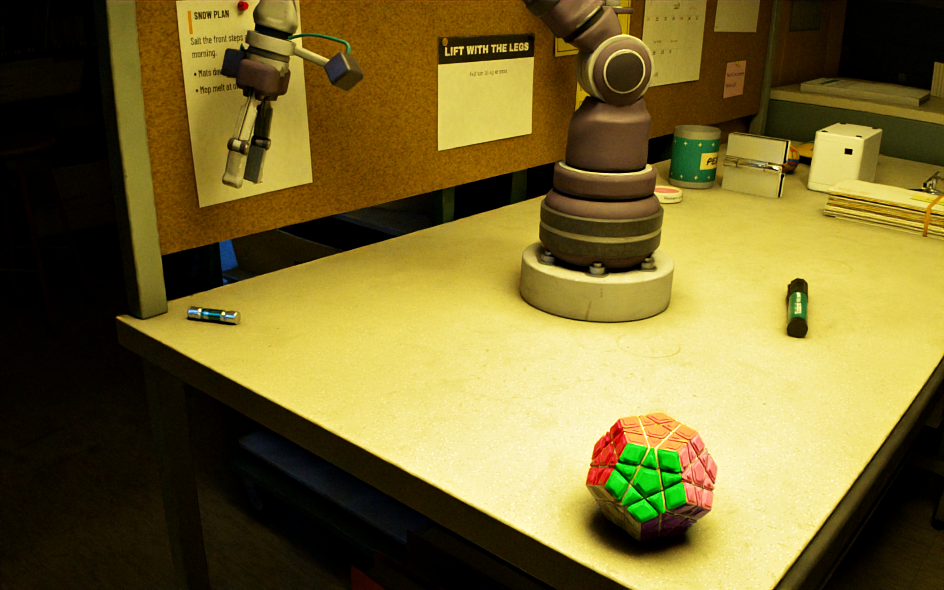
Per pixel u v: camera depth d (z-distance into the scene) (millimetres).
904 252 1132
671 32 1522
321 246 1508
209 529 1869
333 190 1004
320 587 1701
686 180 1447
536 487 582
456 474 594
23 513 1884
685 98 1635
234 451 1864
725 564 508
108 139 787
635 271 883
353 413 674
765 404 706
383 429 651
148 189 809
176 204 848
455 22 1087
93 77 3599
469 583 1048
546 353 792
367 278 978
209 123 851
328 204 1003
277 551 1804
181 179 845
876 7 3847
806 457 627
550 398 707
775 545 526
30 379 2523
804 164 1683
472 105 1154
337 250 1481
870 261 1088
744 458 624
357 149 1016
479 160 1200
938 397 771
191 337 807
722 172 1586
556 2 794
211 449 2185
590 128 839
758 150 1395
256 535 1854
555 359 780
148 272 833
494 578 1032
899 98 1843
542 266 892
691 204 1348
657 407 696
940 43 3693
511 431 653
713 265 1055
